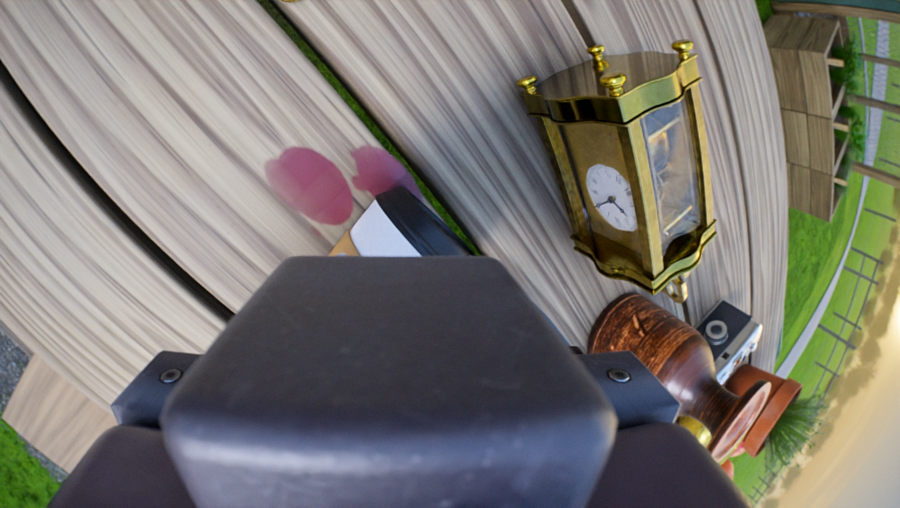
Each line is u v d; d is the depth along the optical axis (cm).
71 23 11.2
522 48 20.3
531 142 22.8
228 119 16.8
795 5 106.0
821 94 98.7
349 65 17.8
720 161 30.2
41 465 84.4
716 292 38.2
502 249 25.0
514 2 19.0
